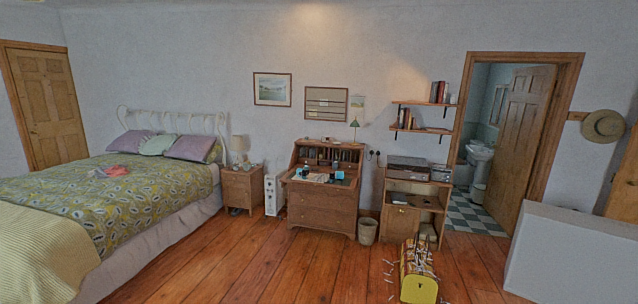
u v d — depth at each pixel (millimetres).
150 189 2359
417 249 2282
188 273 2314
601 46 2333
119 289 2112
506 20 2446
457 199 4066
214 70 3274
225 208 3319
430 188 2984
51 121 3636
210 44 3198
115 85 3690
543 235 2034
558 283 2036
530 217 2062
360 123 3015
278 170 3268
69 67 3781
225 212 3343
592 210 2685
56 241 1645
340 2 2725
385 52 2760
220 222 3157
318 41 2891
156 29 3316
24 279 1502
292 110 3169
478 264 2578
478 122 4890
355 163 2939
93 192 2175
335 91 2974
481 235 3092
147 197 2301
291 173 2759
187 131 3605
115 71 3629
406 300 2082
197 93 3415
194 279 2248
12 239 1549
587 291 1939
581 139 2549
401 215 2747
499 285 2312
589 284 1924
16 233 1587
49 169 2695
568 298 2017
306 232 3017
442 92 2568
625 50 2301
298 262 2509
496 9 2442
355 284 2260
